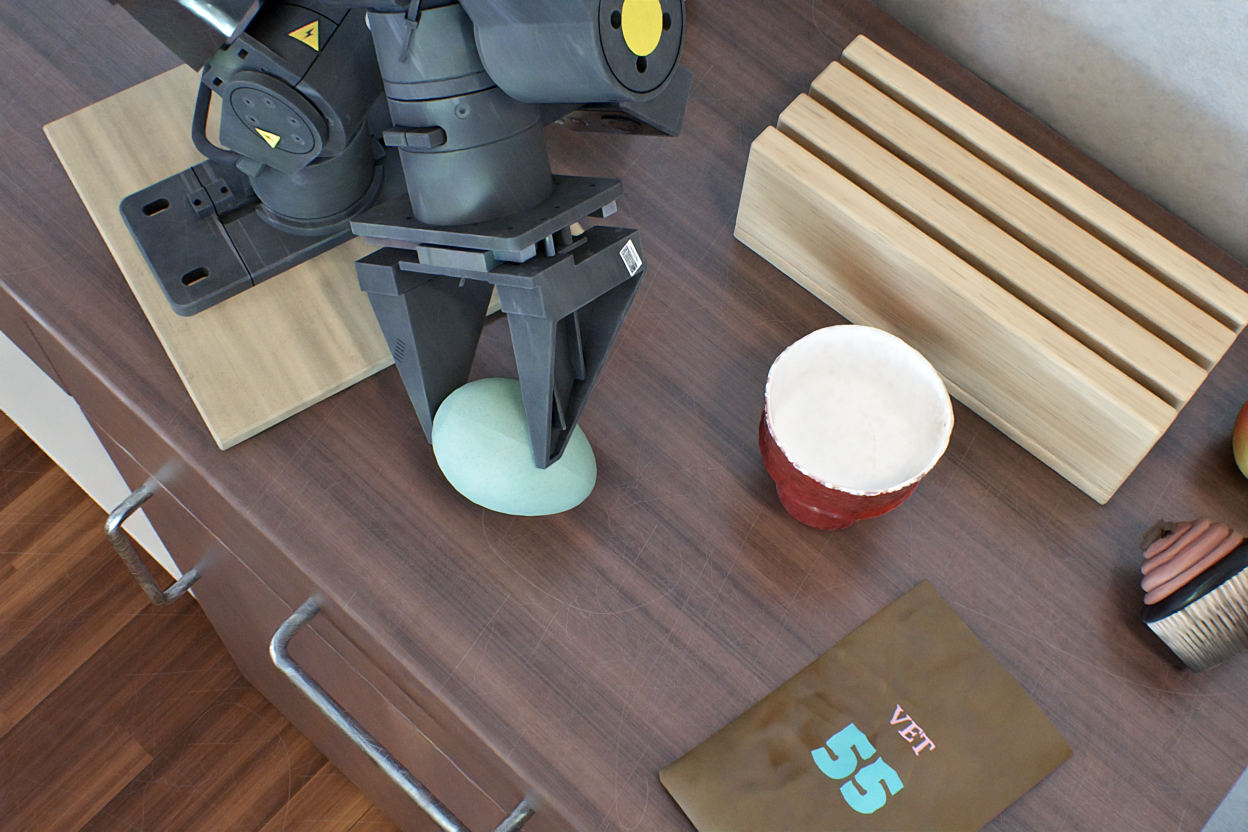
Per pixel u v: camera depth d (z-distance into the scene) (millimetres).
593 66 590
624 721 732
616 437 793
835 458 749
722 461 790
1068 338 730
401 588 755
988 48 897
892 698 735
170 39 707
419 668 738
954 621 755
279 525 766
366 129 787
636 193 856
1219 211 857
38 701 1629
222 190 816
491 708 732
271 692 1457
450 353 735
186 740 1618
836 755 719
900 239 750
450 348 734
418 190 670
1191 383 723
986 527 780
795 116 778
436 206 667
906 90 787
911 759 720
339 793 1601
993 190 764
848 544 774
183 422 787
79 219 835
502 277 651
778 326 824
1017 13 862
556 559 764
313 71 695
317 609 865
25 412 1647
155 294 806
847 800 708
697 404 803
